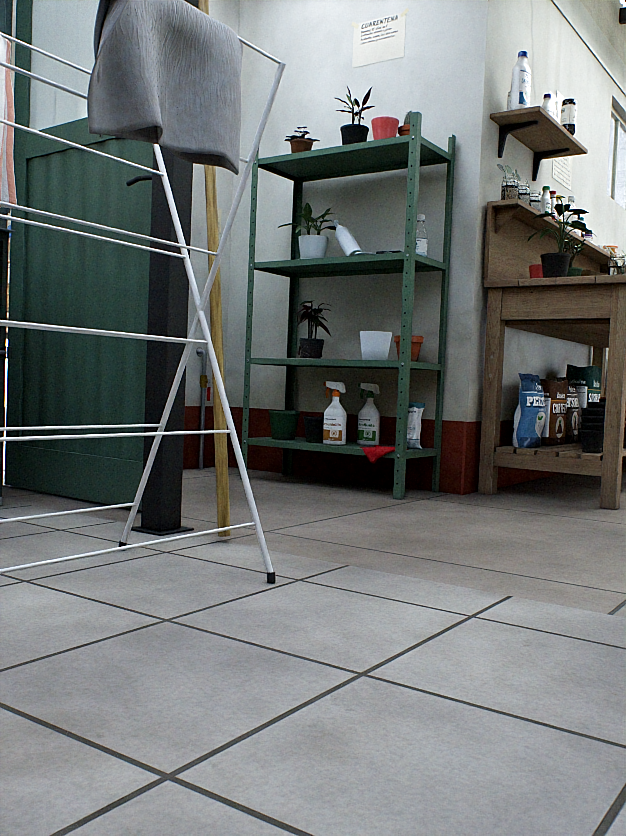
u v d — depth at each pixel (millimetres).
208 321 3886
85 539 2083
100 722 984
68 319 2751
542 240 3793
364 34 3537
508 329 3598
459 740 975
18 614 1411
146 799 808
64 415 2769
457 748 953
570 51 4073
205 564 1855
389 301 3484
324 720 1017
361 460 3572
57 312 2798
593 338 3893
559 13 3907
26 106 2880
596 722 1046
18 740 927
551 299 3175
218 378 1780
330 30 3639
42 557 1858
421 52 3383
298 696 1092
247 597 1585
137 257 2540
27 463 2896
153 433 1568
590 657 1305
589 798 847
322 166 3518
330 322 3658
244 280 3940
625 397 3064
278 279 3822
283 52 3790
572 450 3289
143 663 1194
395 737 976
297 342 3764
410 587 1718
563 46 3982
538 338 3929
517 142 3558
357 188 3569
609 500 3053
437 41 3341
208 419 3924
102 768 869
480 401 3385
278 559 1939
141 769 870
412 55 3407
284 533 2280
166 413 1872
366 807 810
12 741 924
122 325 2578
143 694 1077
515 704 1095
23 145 2893
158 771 867
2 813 772
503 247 3404
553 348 4123
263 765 891
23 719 984
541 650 1331
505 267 3435
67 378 2757
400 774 883
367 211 3541
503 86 3392
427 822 787
